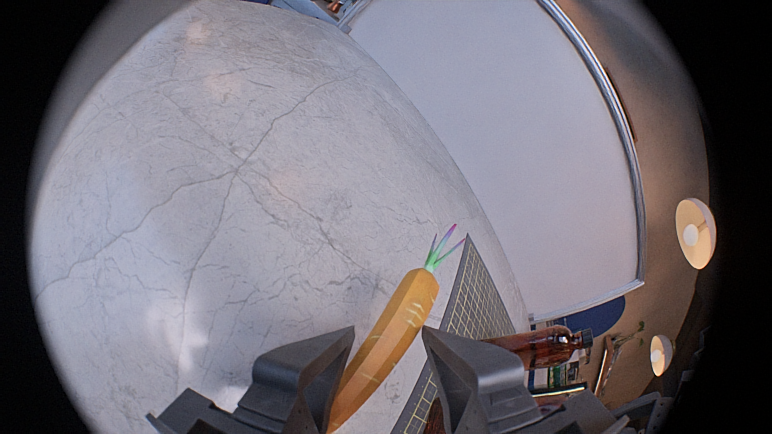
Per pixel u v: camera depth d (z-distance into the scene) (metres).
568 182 0.475
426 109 0.609
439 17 0.413
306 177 0.212
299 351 0.074
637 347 0.803
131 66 0.072
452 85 0.528
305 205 0.199
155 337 0.071
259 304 0.135
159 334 0.074
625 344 0.924
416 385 0.198
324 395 0.078
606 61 0.413
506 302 0.541
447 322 0.284
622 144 0.301
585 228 0.493
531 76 0.390
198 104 0.141
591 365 1.274
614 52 0.333
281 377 0.055
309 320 0.158
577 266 0.559
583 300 0.584
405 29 0.481
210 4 0.166
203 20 0.153
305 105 0.253
